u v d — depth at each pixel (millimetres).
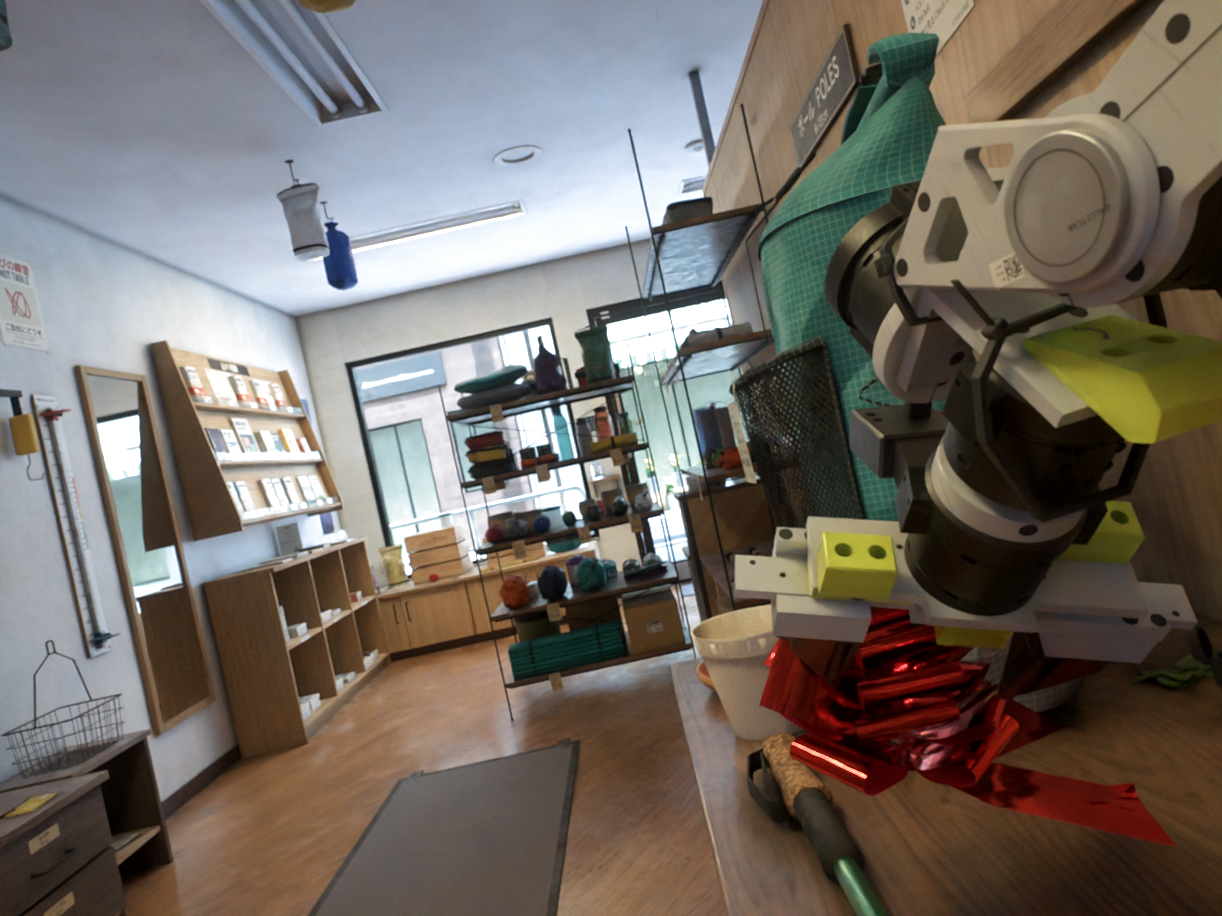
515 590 3788
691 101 3819
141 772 2933
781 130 2197
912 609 382
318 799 3258
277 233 4360
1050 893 507
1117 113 226
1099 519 340
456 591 5670
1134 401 251
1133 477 307
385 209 4355
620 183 4772
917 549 367
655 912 1961
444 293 6219
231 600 4094
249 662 4093
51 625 3027
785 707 479
